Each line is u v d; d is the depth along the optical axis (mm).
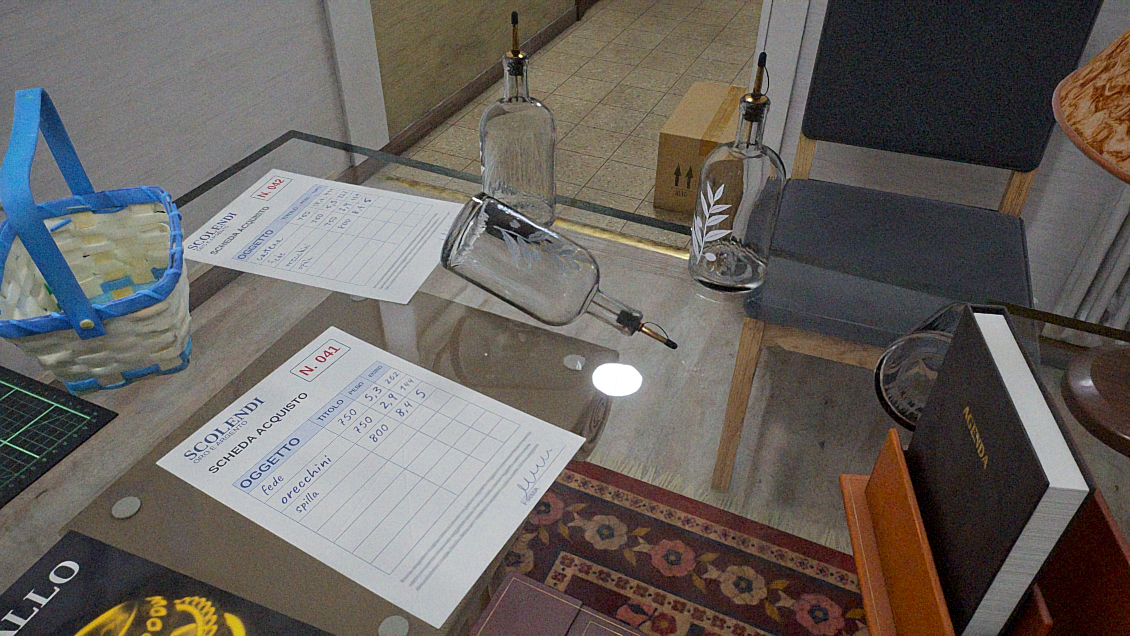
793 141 1892
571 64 3365
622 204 2498
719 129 2343
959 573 503
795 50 1758
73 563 605
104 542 620
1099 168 1658
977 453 490
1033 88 1419
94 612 575
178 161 1914
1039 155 1474
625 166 2687
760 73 767
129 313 688
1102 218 1660
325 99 2328
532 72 3295
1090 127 580
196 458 692
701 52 3480
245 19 1984
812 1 1703
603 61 3393
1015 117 1449
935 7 1407
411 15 2598
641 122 2946
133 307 684
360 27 2353
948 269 1393
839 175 1893
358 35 2355
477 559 615
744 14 3859
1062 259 1791
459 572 606
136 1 1708
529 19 3352
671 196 2440
